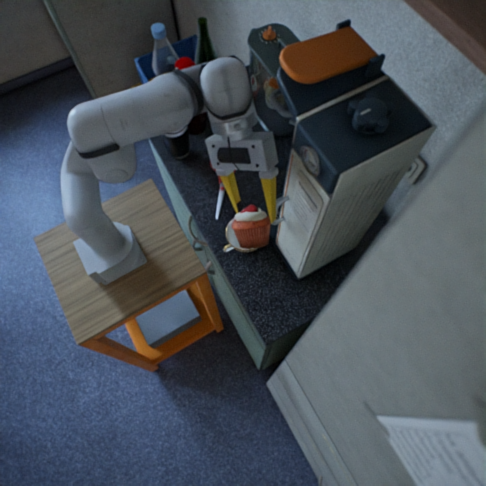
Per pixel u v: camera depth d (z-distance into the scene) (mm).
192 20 1767
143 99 587
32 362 1799
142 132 611
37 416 1707
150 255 1068
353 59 574
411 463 369
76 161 832
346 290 317
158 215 1117
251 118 624
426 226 185
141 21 1881
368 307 292
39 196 2153
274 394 1507
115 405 1715
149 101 586
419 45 708
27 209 2122
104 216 867
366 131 558
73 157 825
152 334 1585
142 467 1617
